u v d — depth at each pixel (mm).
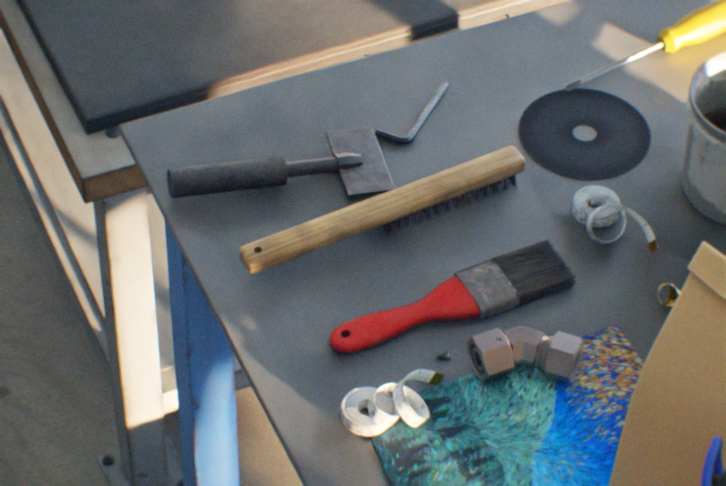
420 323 1767
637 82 1995
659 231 1858
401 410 1675
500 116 1957
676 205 1881
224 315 1777
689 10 2072
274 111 1956
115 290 2388
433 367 1742
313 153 1917
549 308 1791
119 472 2695
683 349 1496
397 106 1964
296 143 1926
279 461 2721
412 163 1911
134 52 2306
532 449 1682
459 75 1996
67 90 2275
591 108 1966
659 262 1831
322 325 1772
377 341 1748
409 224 1851
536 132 1942
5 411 2768
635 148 1930
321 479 1659
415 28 2353
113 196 2281
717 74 1862
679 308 1496
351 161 1890
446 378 1734
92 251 2723
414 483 1656
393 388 1703
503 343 1711
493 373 1710
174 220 1854
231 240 1839
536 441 1688
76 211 2773
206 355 2101
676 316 1498
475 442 1686
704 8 2029
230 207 1867
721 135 1783
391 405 1695
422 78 1992
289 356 1747
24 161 2843
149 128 1936
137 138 1927
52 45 2314
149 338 2472
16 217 3019
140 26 2338
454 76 1995
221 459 2234
